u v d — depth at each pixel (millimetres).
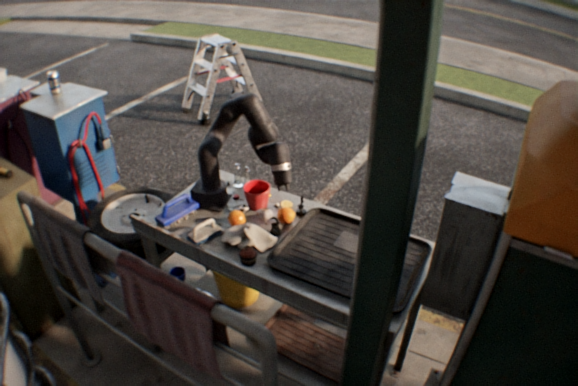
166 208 1721
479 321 927
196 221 1800
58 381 1954
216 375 1256
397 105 816
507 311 872
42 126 2007
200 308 1090
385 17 743
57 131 1940
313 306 1393
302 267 1578
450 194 1239
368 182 981
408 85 785
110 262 1990
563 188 690
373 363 1222
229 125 1813
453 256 1304
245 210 1831
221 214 1841
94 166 2187
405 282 1510
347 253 1638
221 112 1639
